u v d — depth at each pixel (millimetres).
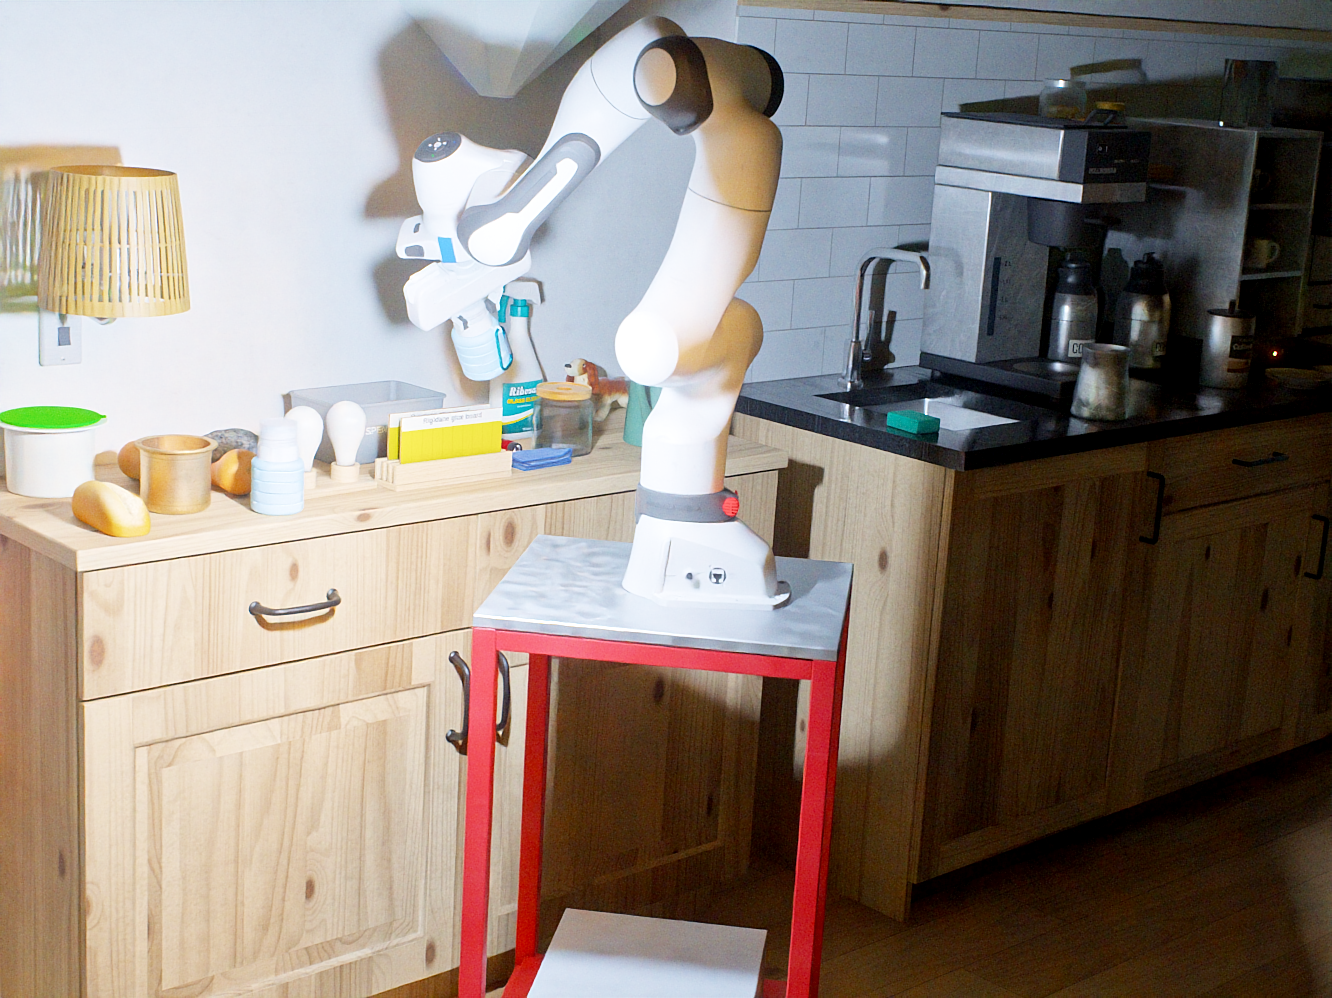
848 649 3877
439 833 3276
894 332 4384
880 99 4200
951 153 4226
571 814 3467
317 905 3144
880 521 3780
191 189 3210
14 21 2963
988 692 3862
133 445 3104
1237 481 4279
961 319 4257
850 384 4163
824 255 4188
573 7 3405
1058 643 3981
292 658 3012
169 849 2941
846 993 3569
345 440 3117
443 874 3301
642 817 3584
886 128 4231
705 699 3628
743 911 3865
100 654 2798
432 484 3193
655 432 2705
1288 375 4541
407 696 3182
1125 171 4083
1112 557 4042
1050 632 3955
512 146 3610
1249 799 4594
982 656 3825
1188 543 4217
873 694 3844
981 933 3837
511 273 3073
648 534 2729
